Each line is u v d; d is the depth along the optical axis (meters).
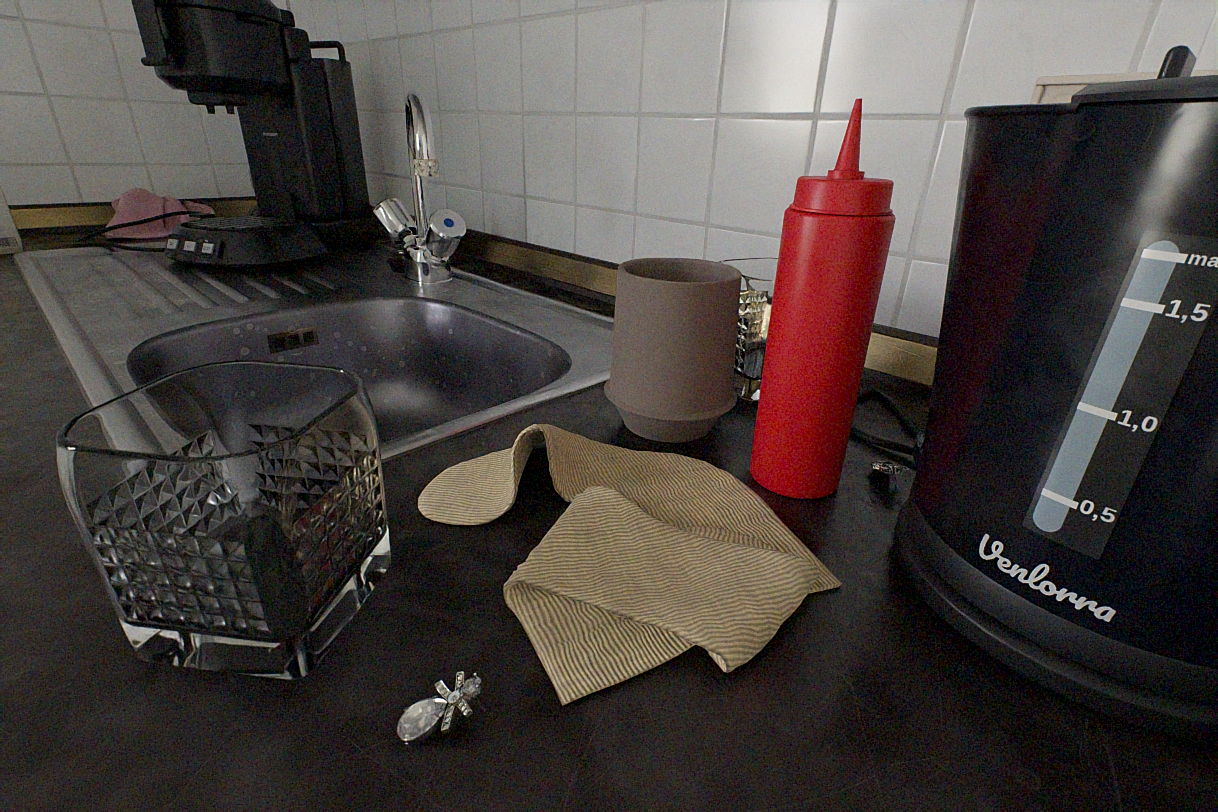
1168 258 0.177
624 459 0.370
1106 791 0.195
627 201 0.685
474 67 0.813
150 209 0.999
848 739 0.207
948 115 0.444
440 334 0.725
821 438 0.325
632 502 0.310
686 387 0.372
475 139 0.854
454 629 0.246
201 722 0.206
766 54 0.527
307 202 0.896
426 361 0.748
